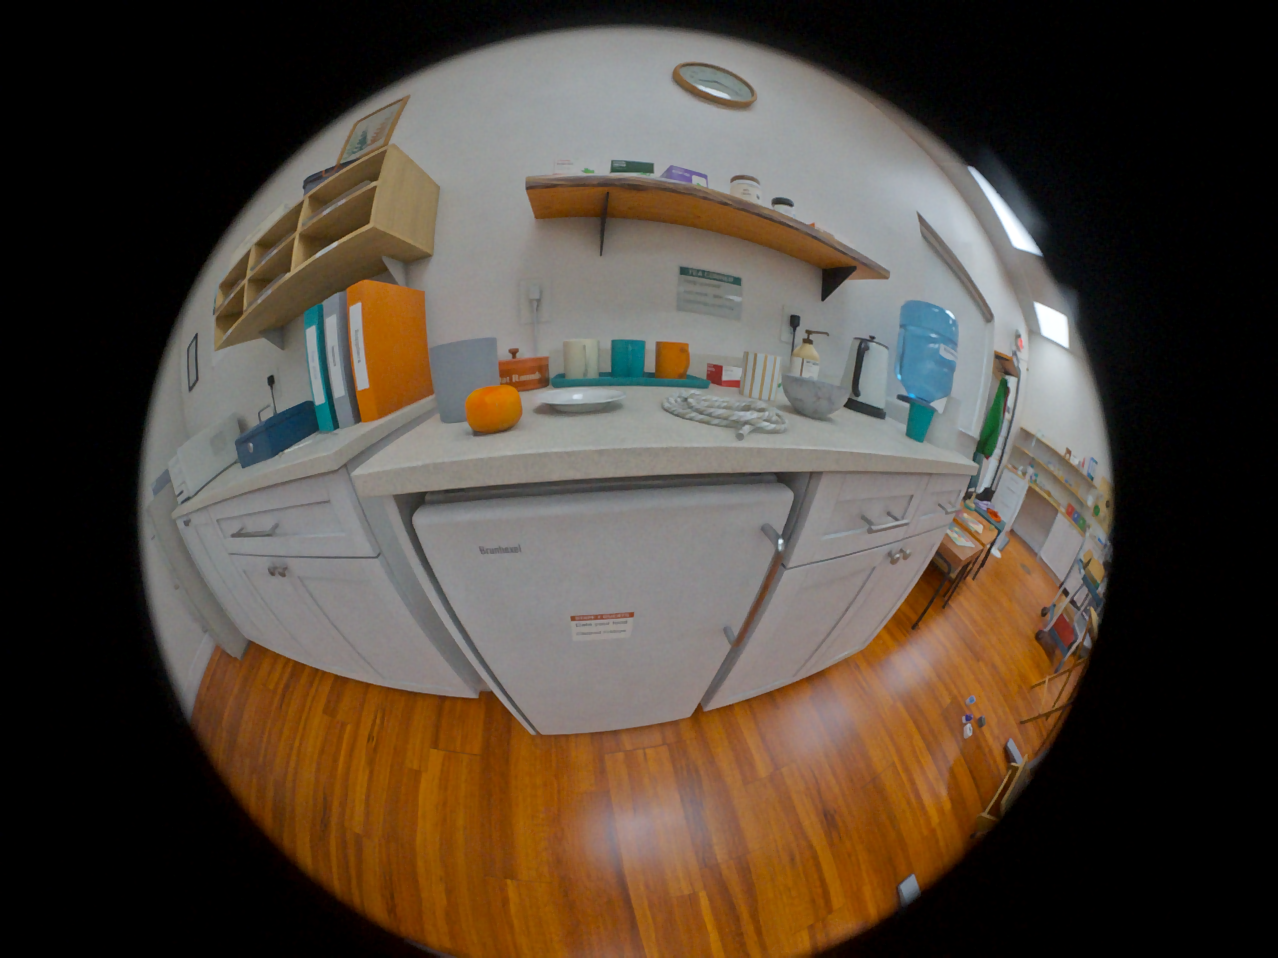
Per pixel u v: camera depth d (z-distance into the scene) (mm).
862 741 565
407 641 532
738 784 555
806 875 212
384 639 522
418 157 226
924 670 708
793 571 399
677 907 214
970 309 652
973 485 1154
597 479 343
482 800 480
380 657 564
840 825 329
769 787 526
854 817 332
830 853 251
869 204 402
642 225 523
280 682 493
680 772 612
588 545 319
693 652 492
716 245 568
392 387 458
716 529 337
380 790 380
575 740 702
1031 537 1177
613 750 679
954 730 394
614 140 341
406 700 705
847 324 713
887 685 720
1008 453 1493
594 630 404
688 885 282
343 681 668
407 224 302
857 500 355
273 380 435
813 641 601
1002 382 767
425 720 663
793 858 286
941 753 350
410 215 294
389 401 455
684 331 704
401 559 472
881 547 433
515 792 527
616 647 439
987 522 927
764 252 579
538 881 280
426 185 278
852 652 777
